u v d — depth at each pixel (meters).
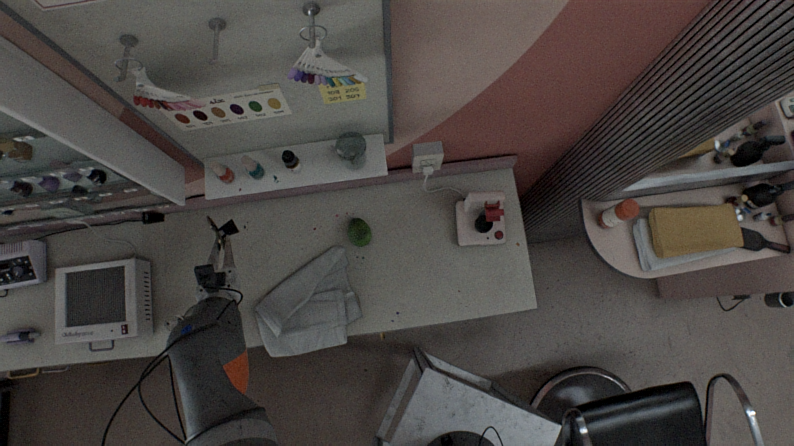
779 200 1.297
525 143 1.163
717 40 0.621
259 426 0.646
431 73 0.756
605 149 1.045
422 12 0.590
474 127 1.016
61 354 1.175
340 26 0.576
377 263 1.229
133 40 0.523
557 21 0.641
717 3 0.605
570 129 1.098
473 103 0.892
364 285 1.217
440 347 2.011
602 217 1.266
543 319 2.033
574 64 0.776
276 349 1.165
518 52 0.719
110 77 0.595
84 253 1.236
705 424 1.431
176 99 0.609
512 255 1.232
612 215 1.204
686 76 0.708
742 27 0.575
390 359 2.001
